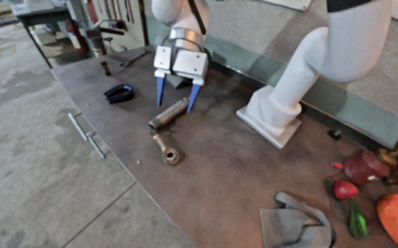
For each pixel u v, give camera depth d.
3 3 3.538
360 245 0.233
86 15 1.349
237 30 0.529
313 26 0.383
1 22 3.185
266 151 0.369
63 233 0.748
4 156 0.971
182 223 0.229
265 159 0.350
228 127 0.412
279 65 0.504
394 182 0.329
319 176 0.336
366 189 0.326
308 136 0.439
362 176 0.317
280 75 0.521
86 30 0.554
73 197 0.894
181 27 0.242
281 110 0.365
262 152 0.365
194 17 0.240
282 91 0.354
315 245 0.191
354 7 0.135
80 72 0.505
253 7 0.452
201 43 0.265
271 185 0.302
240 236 0.227
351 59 0.178
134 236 0.813
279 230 0.238
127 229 0.831
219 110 0.463
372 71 0.348
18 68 1.863
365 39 0.154
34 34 1.805
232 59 0.613
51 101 1.489
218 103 0.491
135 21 0.833
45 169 0.980
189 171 0.298
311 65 0.274
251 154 0.355
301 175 0.331
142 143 0.329
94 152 1.155
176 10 0.222
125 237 0.801
